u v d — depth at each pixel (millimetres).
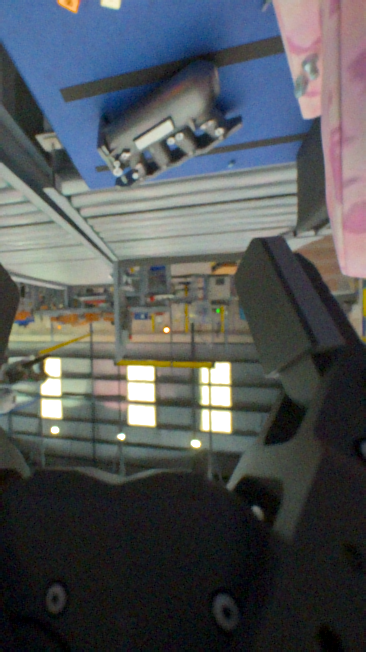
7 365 5089
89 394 15705
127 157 406
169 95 324
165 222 1327
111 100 379
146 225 1360
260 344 69
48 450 16494
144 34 289
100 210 1155
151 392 14839
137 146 379
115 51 307
